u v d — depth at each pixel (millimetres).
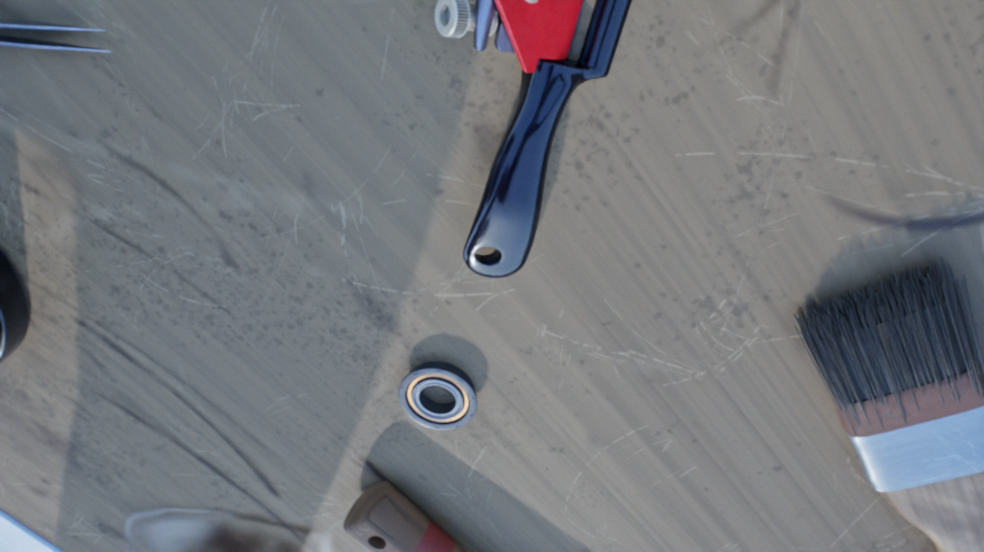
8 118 251
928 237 223
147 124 244
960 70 195
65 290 292
